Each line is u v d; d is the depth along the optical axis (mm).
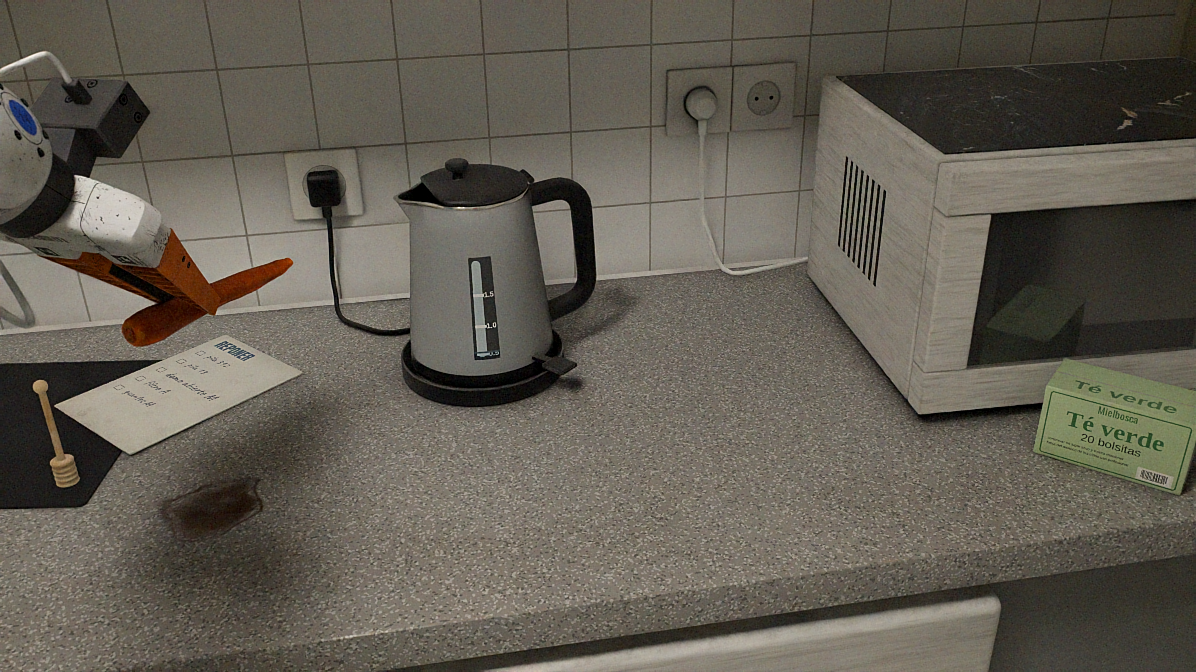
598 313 1326
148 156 1239
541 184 1137
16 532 955
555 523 954
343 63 1232
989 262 1012
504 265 1092
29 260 1268
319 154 1264
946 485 995
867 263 1176
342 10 1205
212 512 976
